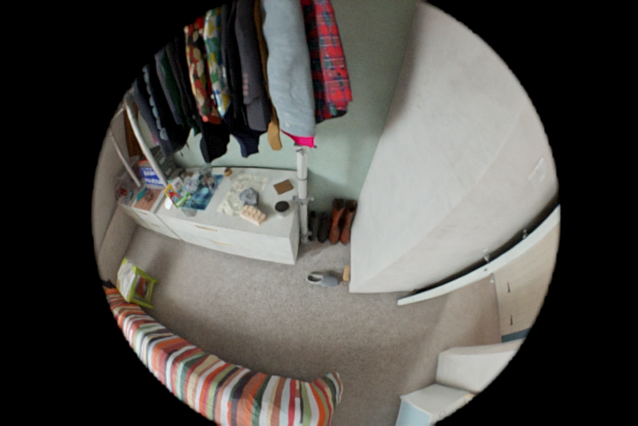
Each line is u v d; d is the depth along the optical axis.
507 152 0.146
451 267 0.668
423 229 0.410
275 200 0.925
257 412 0.281
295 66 0.262
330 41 0.205
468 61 0.145
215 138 0.460
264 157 1.051
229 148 0.976
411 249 0.475
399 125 0.610
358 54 0.491
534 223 0.287
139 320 0.391
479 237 0.397
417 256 0.525
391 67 0.519
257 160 1.073
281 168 1.131
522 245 0.257
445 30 0.144
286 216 0.867
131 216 0.923
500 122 0.131
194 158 1.024
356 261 1.163
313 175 1.173
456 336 0.914
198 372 0.359
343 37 0.421
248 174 1.033
